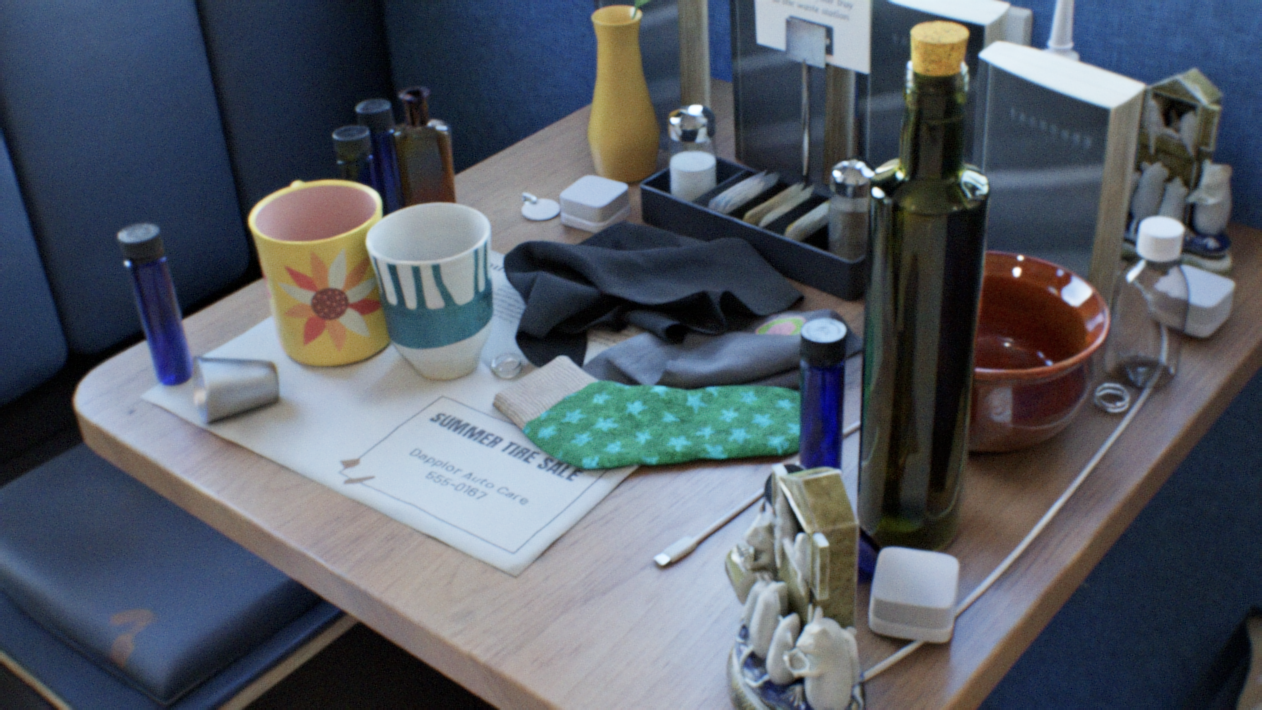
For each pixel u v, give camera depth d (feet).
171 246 5.070
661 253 3.606
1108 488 2.904
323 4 5.240
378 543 2.875
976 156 3.360
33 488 4.694
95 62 4.629
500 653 2.614
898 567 2.611
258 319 3.580
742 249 3.595
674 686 2.529
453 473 3.040
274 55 5.151
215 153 5.125
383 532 2.902
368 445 3.135
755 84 3.947
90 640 4.198
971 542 2.794
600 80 3.957
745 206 3.722
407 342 3.237
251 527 2.962
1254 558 4.170
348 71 5.428
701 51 4.080
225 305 3.642
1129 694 4.703
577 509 2.927
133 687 4.141
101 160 4.757
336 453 3.118
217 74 5.073
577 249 3.513
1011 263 3.140
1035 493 2.902
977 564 2.743
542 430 3.102
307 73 5.282
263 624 4.256
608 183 3.898
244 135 5.211
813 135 3.848
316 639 4.342
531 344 3.350
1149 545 4.387
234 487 3.042
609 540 2.849
